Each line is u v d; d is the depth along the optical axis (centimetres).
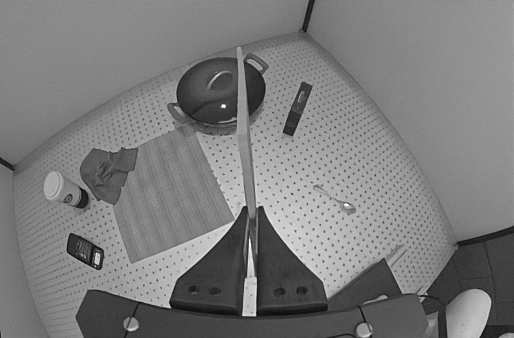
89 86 64.4
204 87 68.3
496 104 32.1
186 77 71.8
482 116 38.6
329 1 74.6
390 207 64.9
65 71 52.1
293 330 5.1
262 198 64.4
